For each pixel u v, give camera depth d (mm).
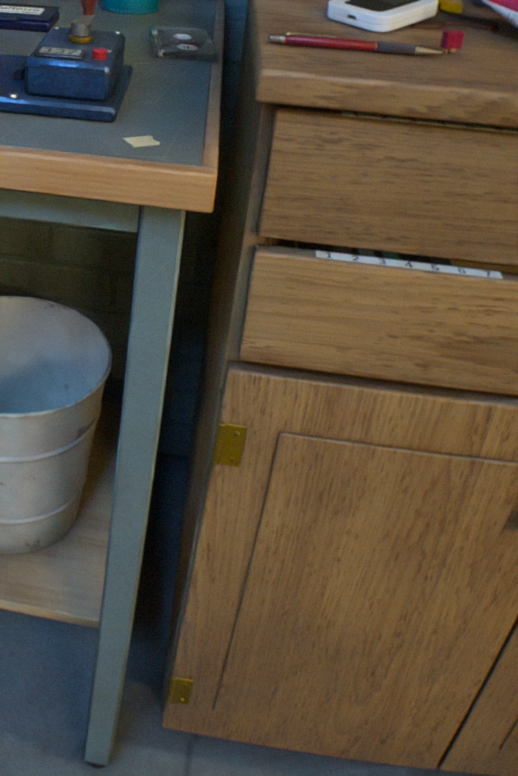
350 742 894
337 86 601
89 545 1117
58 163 635
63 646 1147
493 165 610
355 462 737
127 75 779
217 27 994
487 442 700
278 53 651
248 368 740
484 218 627
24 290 1445
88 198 642
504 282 643
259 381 734
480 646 792
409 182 632
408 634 803
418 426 711
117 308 1415
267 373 733
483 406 688
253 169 682
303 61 633
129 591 835
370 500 749
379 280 669
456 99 582
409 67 624
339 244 666
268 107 659
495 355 668
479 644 791
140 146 655
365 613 805
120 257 1373
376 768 958
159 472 1467
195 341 1398
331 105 608
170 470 1471
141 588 1239
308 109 642
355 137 630
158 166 620
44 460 1021
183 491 1424
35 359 1225
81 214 687
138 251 683
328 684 858
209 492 797
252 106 783
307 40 665
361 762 968
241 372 736
